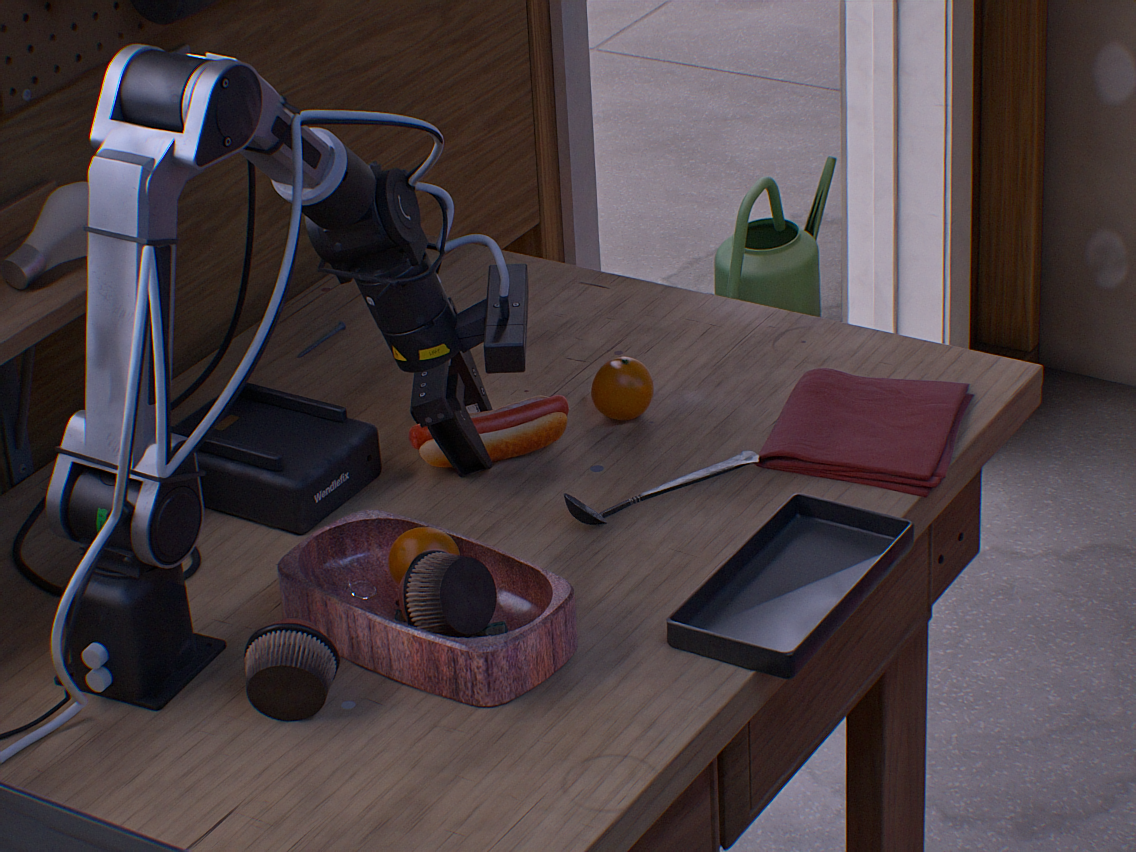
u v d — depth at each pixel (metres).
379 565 1.998
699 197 4.803
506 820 1.743
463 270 2.472
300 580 1.923
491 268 2.137
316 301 2.431
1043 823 3.171
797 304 4.160
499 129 2.689
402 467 2.157
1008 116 3.973
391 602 1.964
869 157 3.745
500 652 1.838
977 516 2.307
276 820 1.755
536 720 1.840
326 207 1.974
